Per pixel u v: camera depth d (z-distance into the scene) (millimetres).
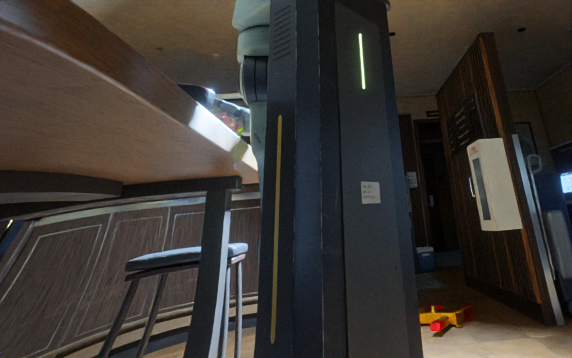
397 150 664
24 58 368
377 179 589
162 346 2967
